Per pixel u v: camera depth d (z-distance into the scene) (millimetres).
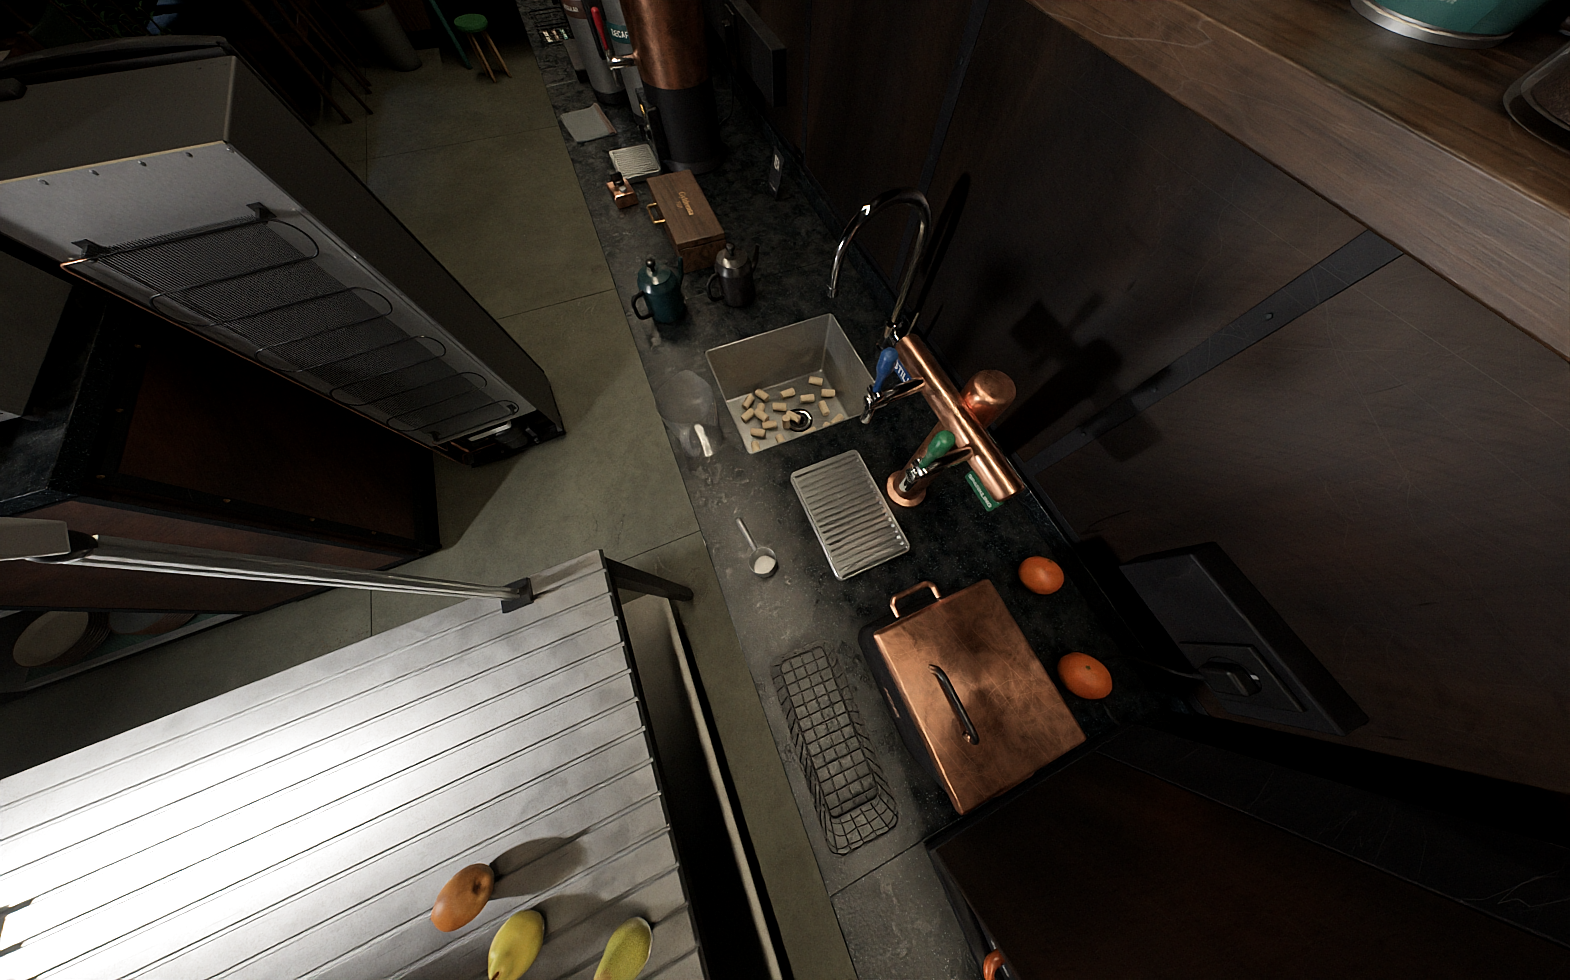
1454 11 189
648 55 892
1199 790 419
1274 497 394
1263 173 322
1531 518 269
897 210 768
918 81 608
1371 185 178
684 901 564
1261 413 379
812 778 560
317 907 550
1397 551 331
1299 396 351
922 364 454
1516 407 259
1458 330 268
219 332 921
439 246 2255
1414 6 195
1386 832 308
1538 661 288
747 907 993
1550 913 233
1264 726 485
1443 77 183
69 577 908
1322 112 183
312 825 585
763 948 964
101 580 953
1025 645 482
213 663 1378
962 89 544
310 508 1128
